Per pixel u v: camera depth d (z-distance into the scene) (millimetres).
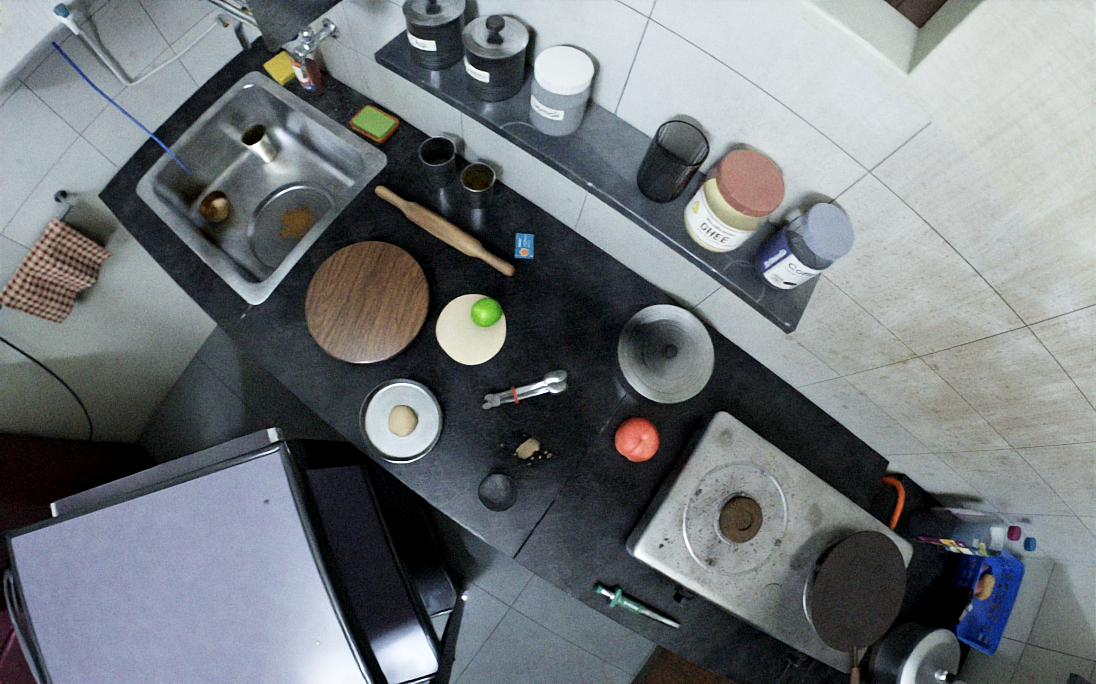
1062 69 240
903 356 672
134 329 1186
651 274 970
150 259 1120
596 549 847
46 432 965
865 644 736
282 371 832
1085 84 233
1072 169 291
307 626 553
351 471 964
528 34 583
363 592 901
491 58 521
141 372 1303
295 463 617
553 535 842
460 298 921
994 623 861
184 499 562
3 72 384
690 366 891
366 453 824
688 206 580
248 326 840
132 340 1198
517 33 530
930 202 435
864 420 917
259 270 1044
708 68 479
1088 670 575
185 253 848
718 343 988
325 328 832
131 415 1339
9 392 789
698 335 910
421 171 979
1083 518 629
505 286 945
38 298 733
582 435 897
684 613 839
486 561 1563
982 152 349
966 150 360
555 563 830
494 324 919
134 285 1106
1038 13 223
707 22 428
